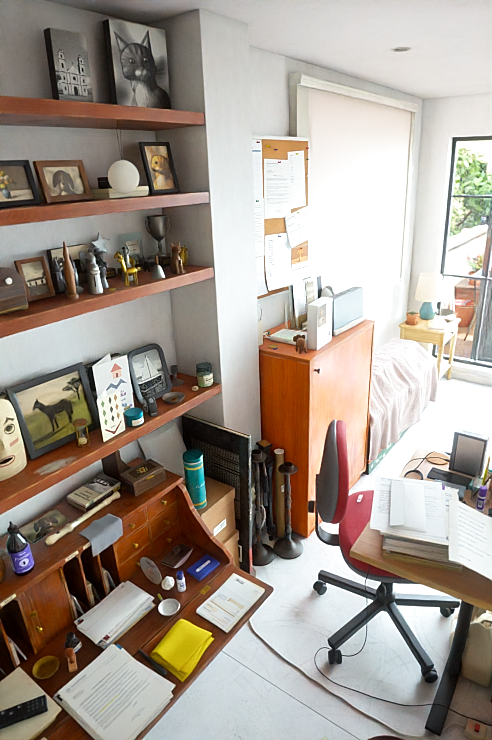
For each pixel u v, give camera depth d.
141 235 1.944
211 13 1.646
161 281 1.726
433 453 1.961
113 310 1.908
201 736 1.663
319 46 2.162
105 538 1.695
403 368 3.490
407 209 3.931
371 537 1.533
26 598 1.504
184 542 2.056
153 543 1.951
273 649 1.981
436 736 1.624
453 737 1.619
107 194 1.605
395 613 1.966
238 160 1.919
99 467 2.007
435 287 4.069
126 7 1.552
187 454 2.019
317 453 2.436
